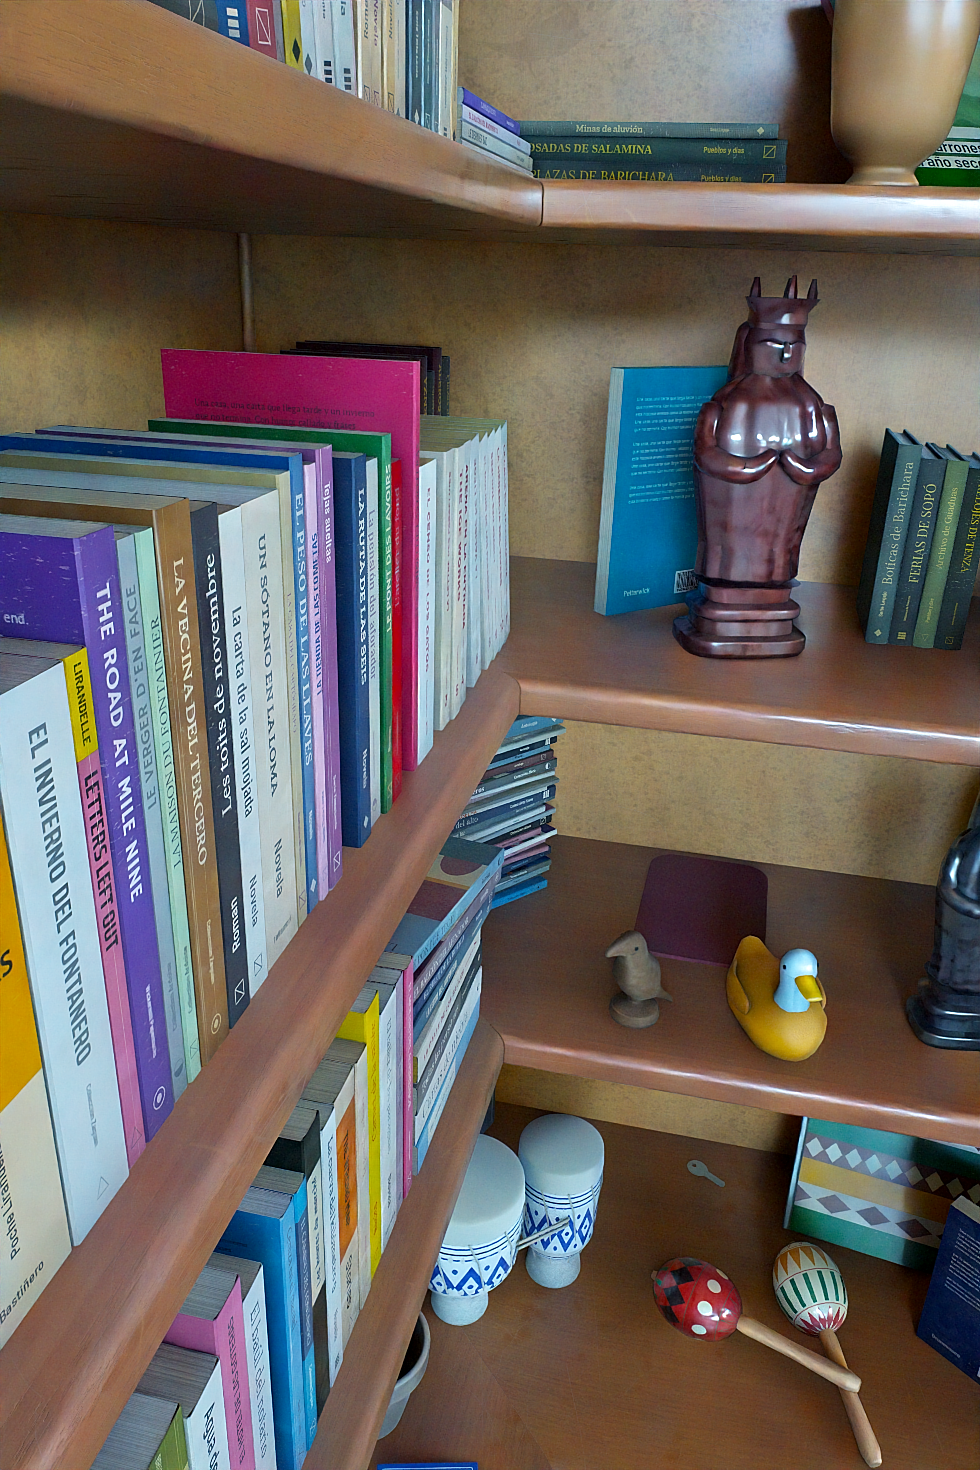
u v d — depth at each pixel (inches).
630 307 41.42
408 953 30.36
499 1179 43.32
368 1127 25.95
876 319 39.74
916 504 34.69
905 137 26.69
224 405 23.55
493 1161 44.18
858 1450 40.94
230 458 17.07
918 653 35.67
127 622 12.72
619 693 31.52
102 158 12.95
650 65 38.30
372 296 43.37
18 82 8.11
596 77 38.80
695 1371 43.68
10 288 30.60
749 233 26.58
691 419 37.43
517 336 42.73
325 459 17.97
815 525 42.94
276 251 43.54
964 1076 36.07
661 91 38.52
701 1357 44.25
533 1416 41.73
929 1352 44.81
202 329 41.45
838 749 30.60
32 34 8.17
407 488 23.35
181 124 10.37
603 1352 44.31
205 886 15.46
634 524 37.64
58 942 11.98
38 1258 12.41
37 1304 12.42
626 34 38.11
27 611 11.96
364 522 20.28
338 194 17.84
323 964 18.66
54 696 11.37
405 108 20.15
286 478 16.78
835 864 48.19
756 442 31.97
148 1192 13.97
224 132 11.17
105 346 35.40
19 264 30.85
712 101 38.30
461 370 43.69
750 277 40.13
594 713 31.80
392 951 30.43
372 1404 25.01
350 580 20.22
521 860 44.97
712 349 41.34
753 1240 49.74
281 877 18.50
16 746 10.84
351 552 20.01
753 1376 43.56
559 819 50.39
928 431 40.76
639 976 36.98
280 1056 16.50
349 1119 24.29
